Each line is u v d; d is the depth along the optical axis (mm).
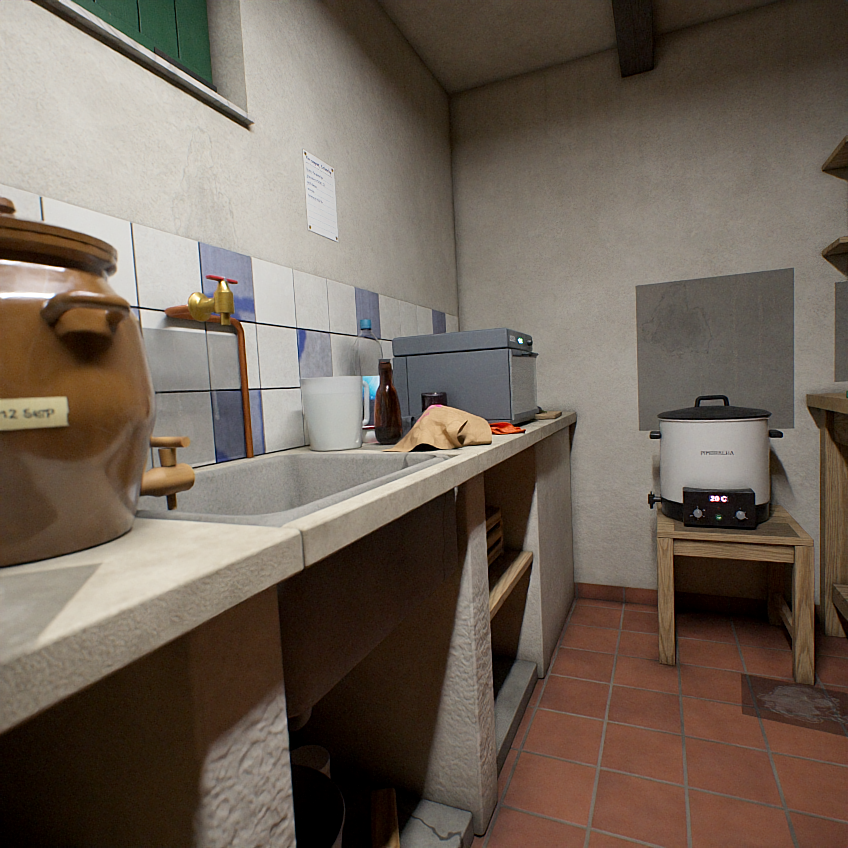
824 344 1983
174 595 403
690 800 1237
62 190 850
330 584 662
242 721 507
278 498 1175
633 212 2196
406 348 1694
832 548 1931
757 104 2000
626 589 2334
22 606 372
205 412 1096
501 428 1510
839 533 1919
